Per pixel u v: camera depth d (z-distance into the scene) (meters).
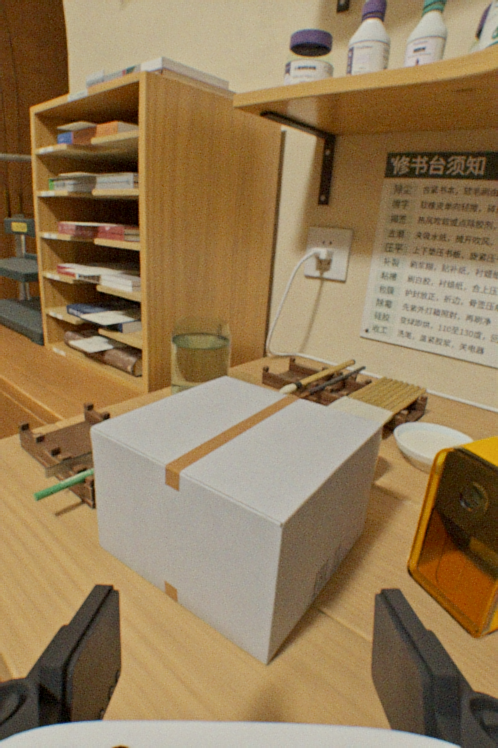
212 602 0.253
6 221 1.122
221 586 0.244
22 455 0.435
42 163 0.767
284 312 0.845
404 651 0.100
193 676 0.230
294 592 0.245
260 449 0.273
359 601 0.286
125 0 0.964
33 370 0.753
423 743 0.061
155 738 0.060
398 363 0.712
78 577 0.292
